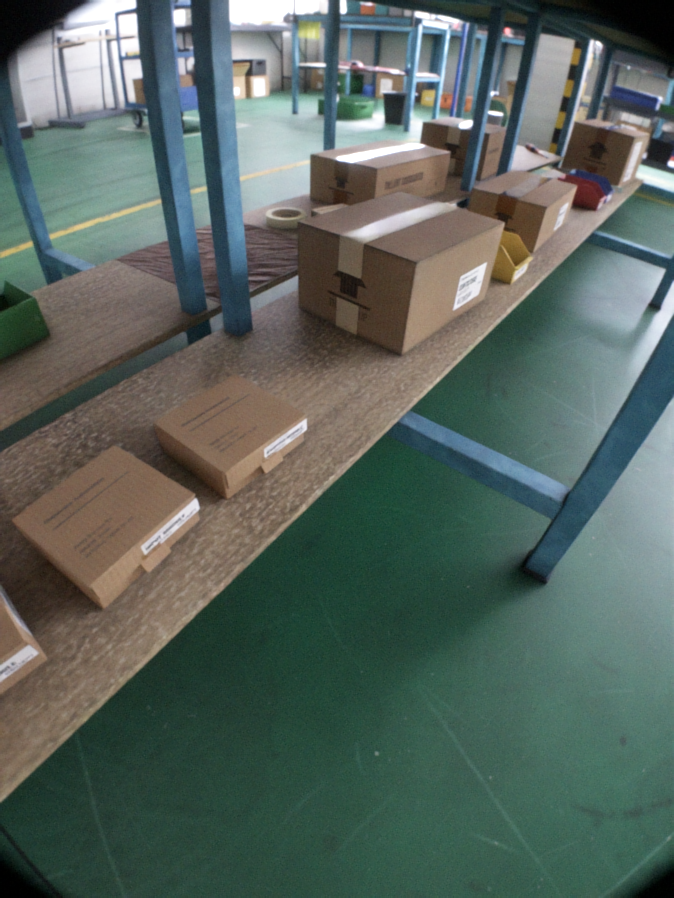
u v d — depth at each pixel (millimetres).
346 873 419
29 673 380
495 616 630
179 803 456
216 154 576
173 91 583
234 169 605
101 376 972
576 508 561
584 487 536
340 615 622
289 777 482
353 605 633
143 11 494
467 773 491
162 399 653
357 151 1311
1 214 1771
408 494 779
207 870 413
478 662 583
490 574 677
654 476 837
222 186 605
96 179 2128
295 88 3631
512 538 724
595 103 1962
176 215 696
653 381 420
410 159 1270
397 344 749
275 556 682
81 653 397
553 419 940
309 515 738
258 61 4509
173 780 471
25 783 450
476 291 863
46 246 1074
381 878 417
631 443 469
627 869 411
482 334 825
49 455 566
